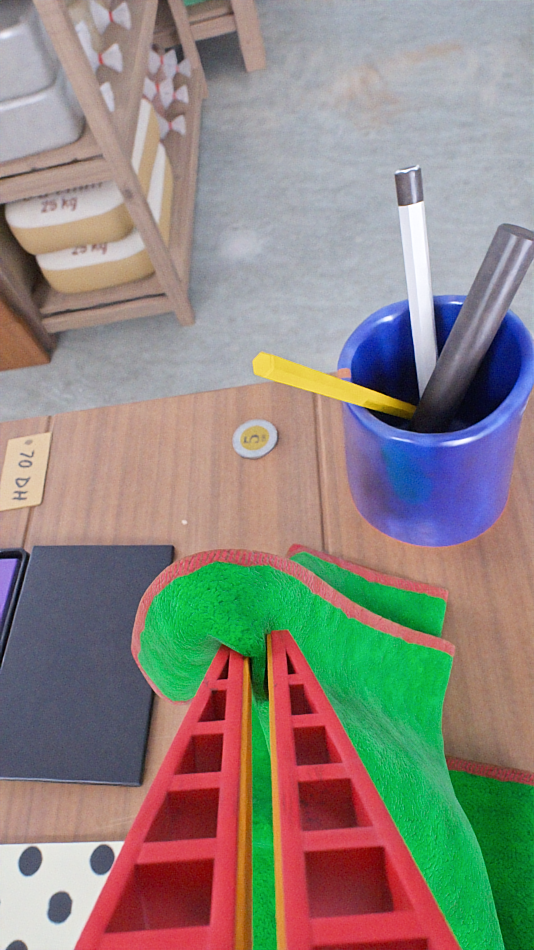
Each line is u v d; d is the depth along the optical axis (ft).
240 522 1.058
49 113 4.205
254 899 0.759
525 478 0.990
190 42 7.048
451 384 0.810
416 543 0.955
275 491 1.074
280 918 0.266
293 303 5.490
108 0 5.359
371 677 0.699
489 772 0.781
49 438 1.242
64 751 0.900
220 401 1.202
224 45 8.155
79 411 1.267
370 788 0.329
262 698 0.466
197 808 0.343
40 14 3.547
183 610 0.485
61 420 1.264
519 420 0.777
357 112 6.761
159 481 1.136
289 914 0.264
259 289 5.671
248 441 1.131
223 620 0.467
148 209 4.687
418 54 7.088
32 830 0.876
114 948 0.256
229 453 1.135
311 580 0.569
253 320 5.487
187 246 5.779
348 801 0.344
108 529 1.106
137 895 0.297
